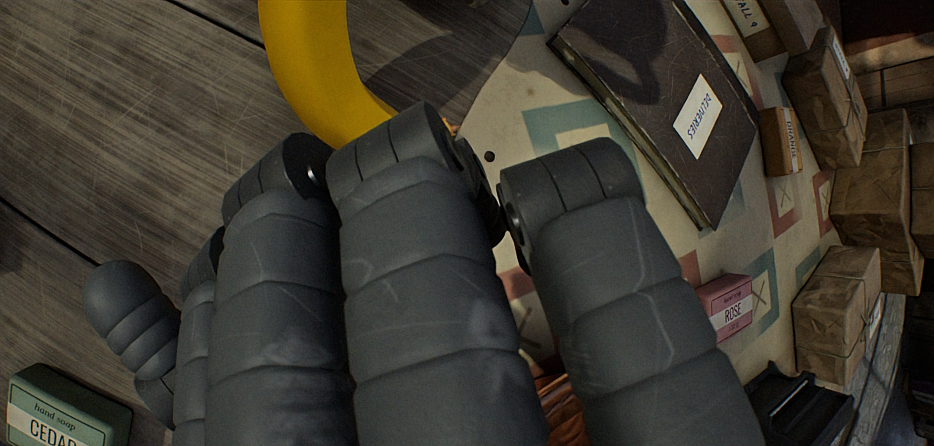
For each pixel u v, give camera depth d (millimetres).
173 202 178
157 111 174
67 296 156
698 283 299
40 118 148
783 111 311
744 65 329
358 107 169
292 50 134
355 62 210
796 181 364
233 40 186
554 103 250
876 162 350
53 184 153
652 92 257
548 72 248
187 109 180
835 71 316
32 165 147
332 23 137
